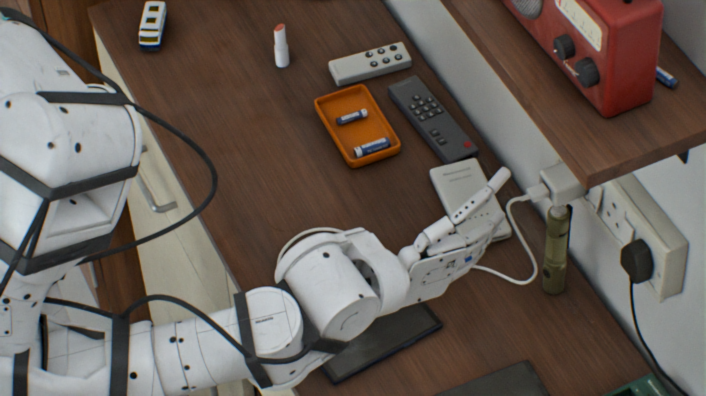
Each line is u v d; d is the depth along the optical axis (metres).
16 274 1.684
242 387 2.358
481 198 1.868
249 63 2.382
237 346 1.753
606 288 2.078
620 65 1.579
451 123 2.261
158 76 2.372
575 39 1.617
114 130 1.677
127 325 1.808
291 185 2.221
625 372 1.996
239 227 2.176
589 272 2.111
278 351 1.770
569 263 2.111
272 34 2.420
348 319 1.809
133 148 1.705
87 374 1.777
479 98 2.261
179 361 1.782
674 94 1.648
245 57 2.390
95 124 1.655
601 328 2.041
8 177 1.633
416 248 1.870
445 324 2.056
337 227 2.168
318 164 2.244
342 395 1.992
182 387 1.796
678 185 1.800
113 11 2.469
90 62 2.607
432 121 2.265
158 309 2.867
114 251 1.961
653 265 1.854
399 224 2.167
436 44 2.345
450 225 1.858
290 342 1.772
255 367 1.774
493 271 2.103
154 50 2.402
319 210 2.189
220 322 1.793
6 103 1.627
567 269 2.105
